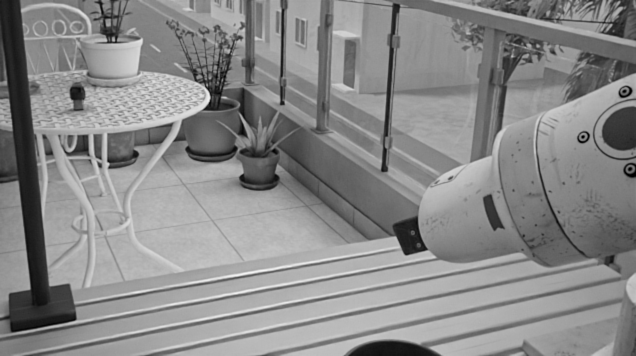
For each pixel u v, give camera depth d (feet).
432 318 2.432
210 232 9.248
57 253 8.574
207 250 8.771
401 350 1.726
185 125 11.610
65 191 10.372
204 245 8.895
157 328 2.308
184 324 2.342
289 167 11.298
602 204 1.040
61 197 10.162
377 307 2.482
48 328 2.291
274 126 11.748
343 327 2.342
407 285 2.616
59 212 9.680
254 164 10.463
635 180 1.001
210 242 8.978
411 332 2.329
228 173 11.271
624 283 2.690
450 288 2.607
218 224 9.485
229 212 9.861
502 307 2.495
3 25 2.026
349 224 9.623
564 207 1.077
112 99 6.654
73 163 11.466
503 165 1.145
